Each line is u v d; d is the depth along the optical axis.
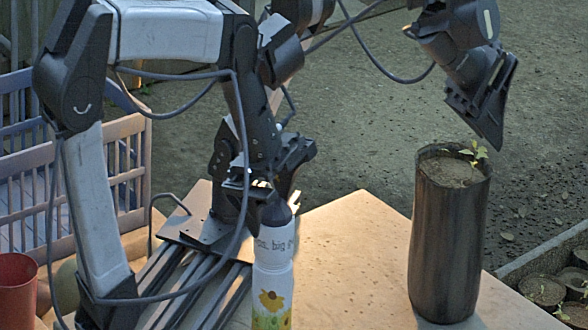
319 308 2.111
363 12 1.917
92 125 1.605
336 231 2.324
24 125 3.002
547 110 5.002
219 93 4.796
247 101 1.788
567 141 4.798
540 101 5.069
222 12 1.719
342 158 4.478
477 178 2.098
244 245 2.166
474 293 2.119
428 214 2.066
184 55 1.699
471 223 2.070
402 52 5.315
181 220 2.208
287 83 2.095
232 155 2.140
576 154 4.716
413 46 5.380
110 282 1.701
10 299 2.433
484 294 2.205
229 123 2.136
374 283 2.194
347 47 5.292
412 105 4.901
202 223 2.186
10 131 2.976
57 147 1.581
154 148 4.372
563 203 4.387
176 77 1.685
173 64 4.826
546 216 4.300
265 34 1.805
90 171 1.645
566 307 3.435
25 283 2.439
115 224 1.695
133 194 2.975
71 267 2.224
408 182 4.383
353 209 2.398
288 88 4.901
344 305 2.127
